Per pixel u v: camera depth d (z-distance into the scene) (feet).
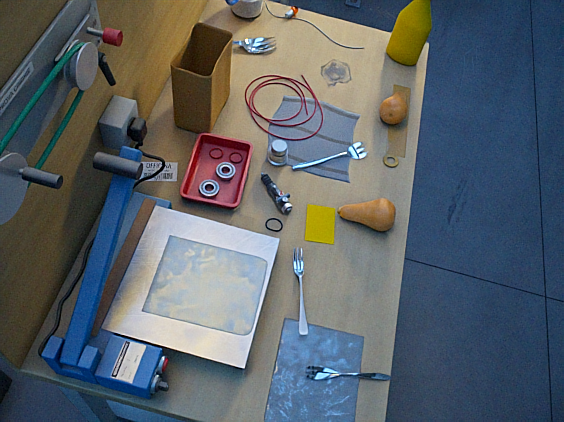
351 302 3.450
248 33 4.717
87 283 2.765
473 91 8.859
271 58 4.583
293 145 4.092
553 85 9.206
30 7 2.165
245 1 4.636
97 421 4.470
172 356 3.117
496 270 7.035
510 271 7.055
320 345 3.267
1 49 2.050
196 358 3.129
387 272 3.603
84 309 2.756
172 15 3.977
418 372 6.153
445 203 7.523
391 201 3.928
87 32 2.616
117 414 4.958
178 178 3.794
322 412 3.055
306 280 3.493
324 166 4.021
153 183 3.744
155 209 3.445
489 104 8.739
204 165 3.872
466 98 8.745
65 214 3.028
